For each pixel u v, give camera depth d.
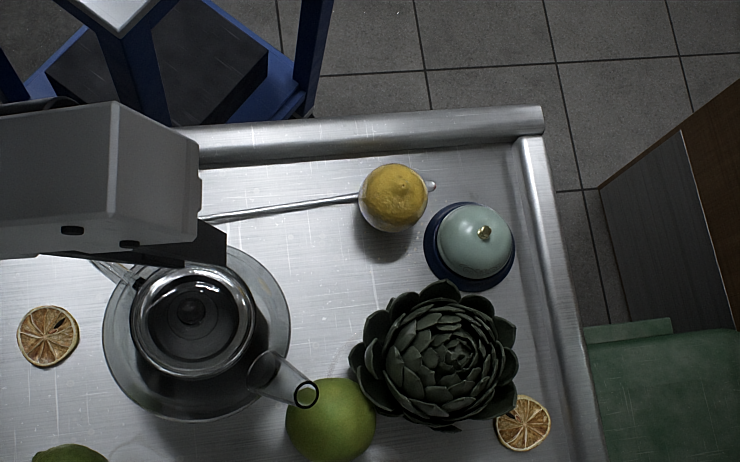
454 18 1.806
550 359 0.720
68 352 0.655
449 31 1.796
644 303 1.600
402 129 0.732
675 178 1.437
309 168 0.732
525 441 0.693
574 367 0.698
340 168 0.736
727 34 1.908
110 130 0.218
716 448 0.966
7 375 0.647
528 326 0.724
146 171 0.230
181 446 0.654
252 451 0.661
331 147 0.722
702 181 1.362
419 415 0.613
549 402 0.709
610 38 1.855
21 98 1.364
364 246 0.721
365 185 0.675
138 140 0.227
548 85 1.799
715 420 0.975
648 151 1.516
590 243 1.715
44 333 0.656
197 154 0.257
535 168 0.742
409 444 0.682
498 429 0.692
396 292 0.714
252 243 0.706
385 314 0.660
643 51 1.860
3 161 0.228
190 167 0.253
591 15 1.864
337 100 1.712
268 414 0.670
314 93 1.535
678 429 0.965
